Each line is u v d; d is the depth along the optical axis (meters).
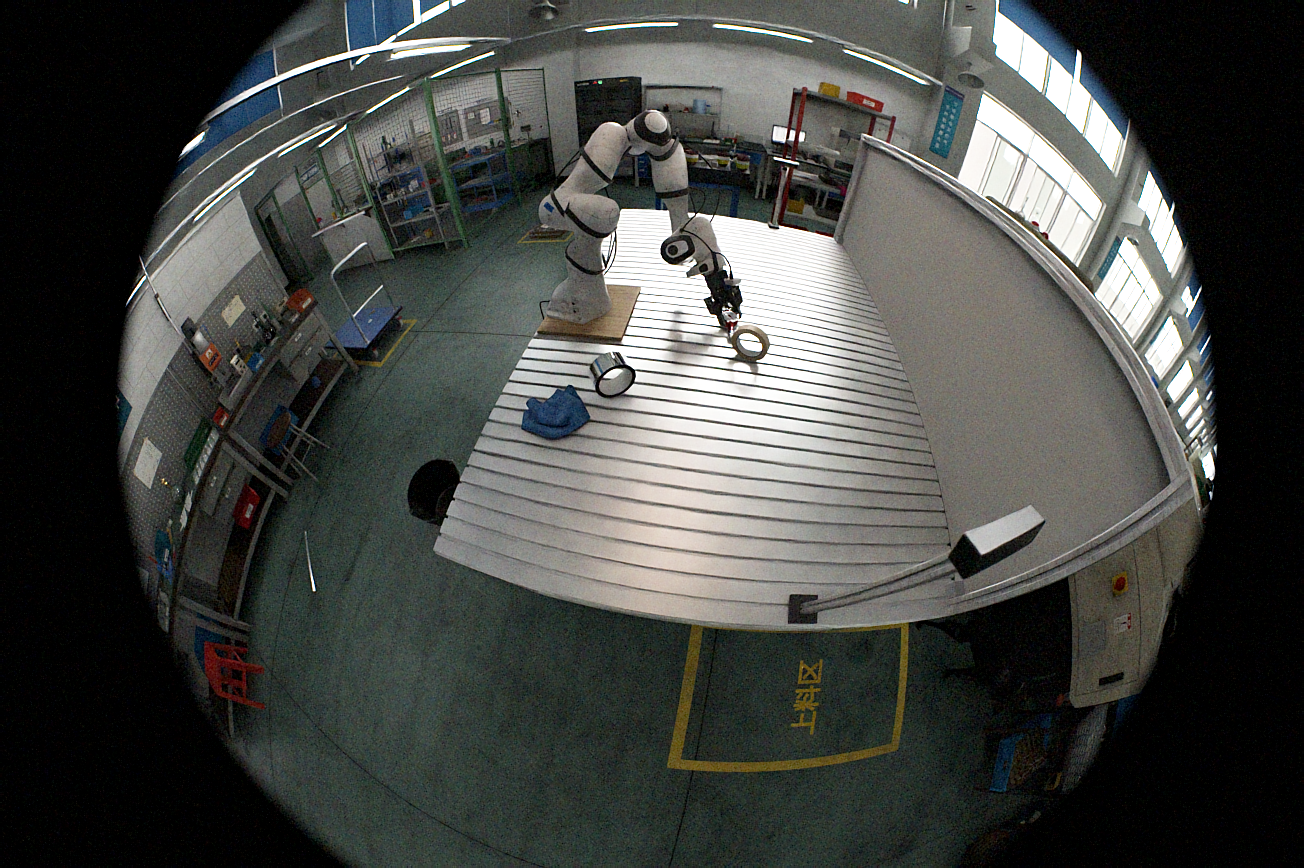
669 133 0.719
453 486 1.571
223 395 0.856
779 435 0.801
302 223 3.222
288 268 3.273
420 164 2.348
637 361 0.935
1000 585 0.382
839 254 1.441
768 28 1.926
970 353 0.624
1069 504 0.277
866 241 1.236
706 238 0.892
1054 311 0.328
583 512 0.692
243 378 0.949
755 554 0.633
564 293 0.968
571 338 0.991
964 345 0.649
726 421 0.822
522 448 0.765
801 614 0.546
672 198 0.889
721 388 0.884
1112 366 0.191
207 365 0.633
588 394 0.864
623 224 1.512
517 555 0.616
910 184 0.815
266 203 2.006
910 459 0.760
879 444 0.790
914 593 0.555
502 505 0.678
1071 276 0.248
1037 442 0.386
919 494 0.706
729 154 2.304
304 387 1.780
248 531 0.990
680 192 0.856
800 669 1.111
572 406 0.806
